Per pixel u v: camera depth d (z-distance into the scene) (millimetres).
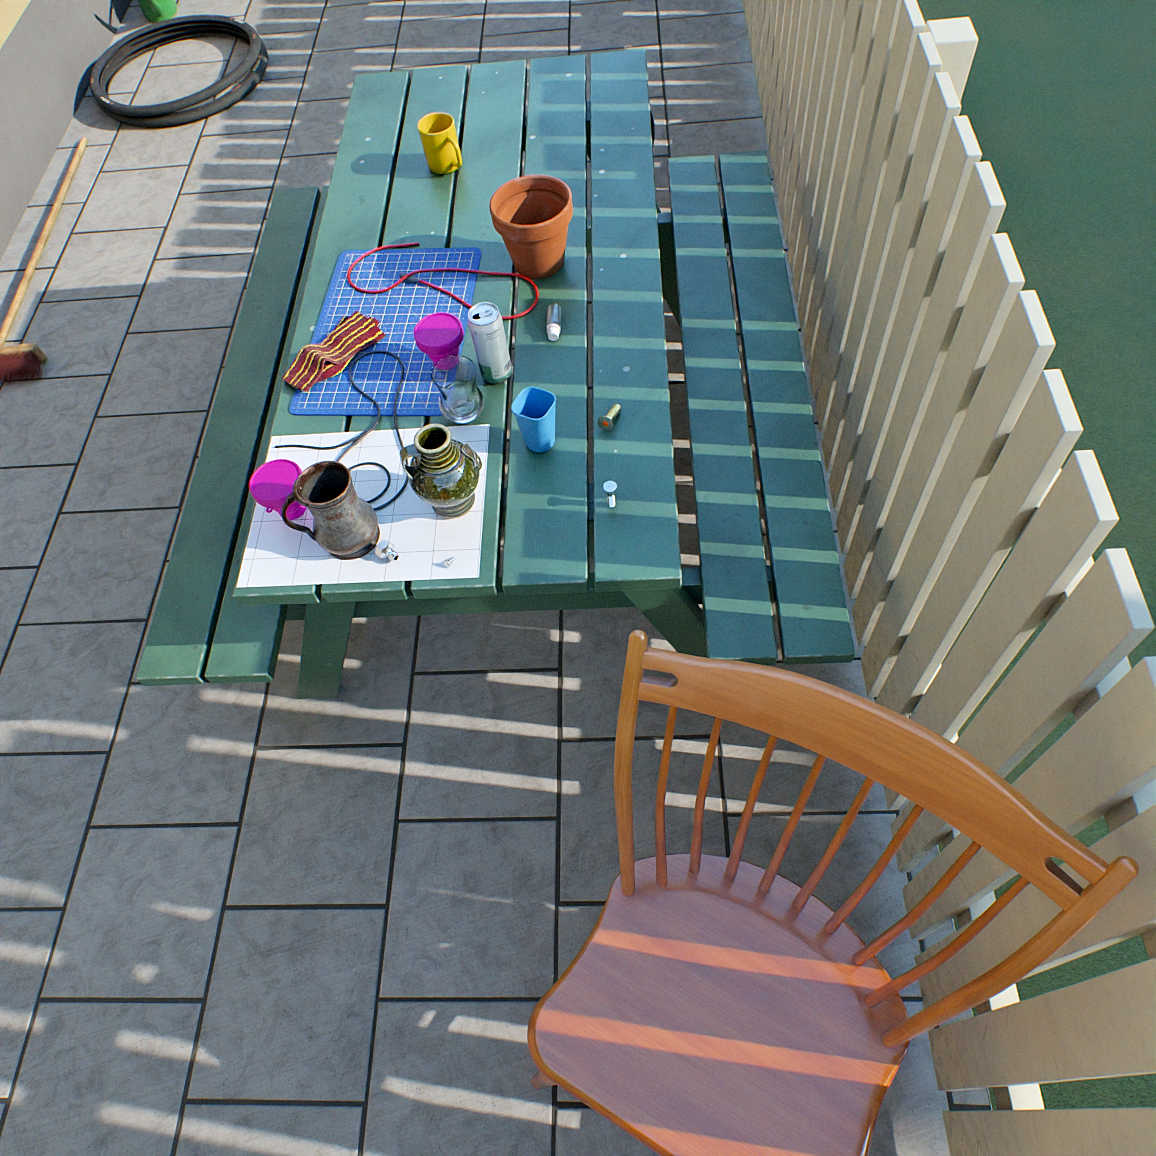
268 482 1429
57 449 2622
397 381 1626
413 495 1487
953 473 1350
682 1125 1214
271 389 2079
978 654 1279
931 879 1538
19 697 2193
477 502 1467
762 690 986
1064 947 1045
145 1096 1706
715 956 1335
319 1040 1727
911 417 1545
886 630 1760
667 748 1086
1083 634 970
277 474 1436
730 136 3105
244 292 2913
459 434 1548
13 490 2554
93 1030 1776
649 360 1598
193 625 1741
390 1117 1648
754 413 1887
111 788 2043
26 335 2902
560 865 1860
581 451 1504
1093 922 974
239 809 1989
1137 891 882
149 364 2776
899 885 1775
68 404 2717
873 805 1862
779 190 2784
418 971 1776
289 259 2300
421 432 1340
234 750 2065
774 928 1343
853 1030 1261
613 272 1729
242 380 2084
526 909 1819
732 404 1906
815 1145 1190
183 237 3098
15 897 1932
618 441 1508
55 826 2009
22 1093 1727
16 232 3204
